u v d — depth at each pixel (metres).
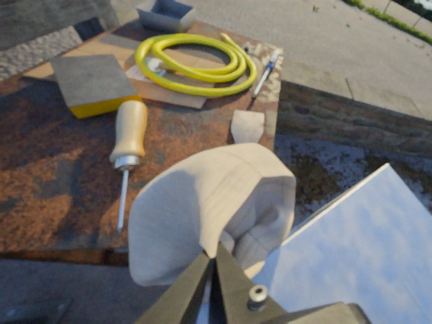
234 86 0.400
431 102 2.983
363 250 0.235
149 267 0.137
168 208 0.155
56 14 0.443
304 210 0.929
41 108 0.230
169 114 0.293
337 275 0.205
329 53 2.709
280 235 0.224
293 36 2.616
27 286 0.493
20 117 0.215
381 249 0.245
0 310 0.456
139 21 0.428
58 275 0.523
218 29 0.549
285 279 0.185
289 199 0.272
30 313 0.465
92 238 0.173
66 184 0.191
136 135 0.230
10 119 0.210
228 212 0.098
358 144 1.410
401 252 0.253
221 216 0.094
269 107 0.397
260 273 0.181
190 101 0.322
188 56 0.404
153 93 0.304
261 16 2.673
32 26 0.404
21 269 0.507
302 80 0.913
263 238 0.211
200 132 0.292
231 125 0.325
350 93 1.047
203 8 2.107
